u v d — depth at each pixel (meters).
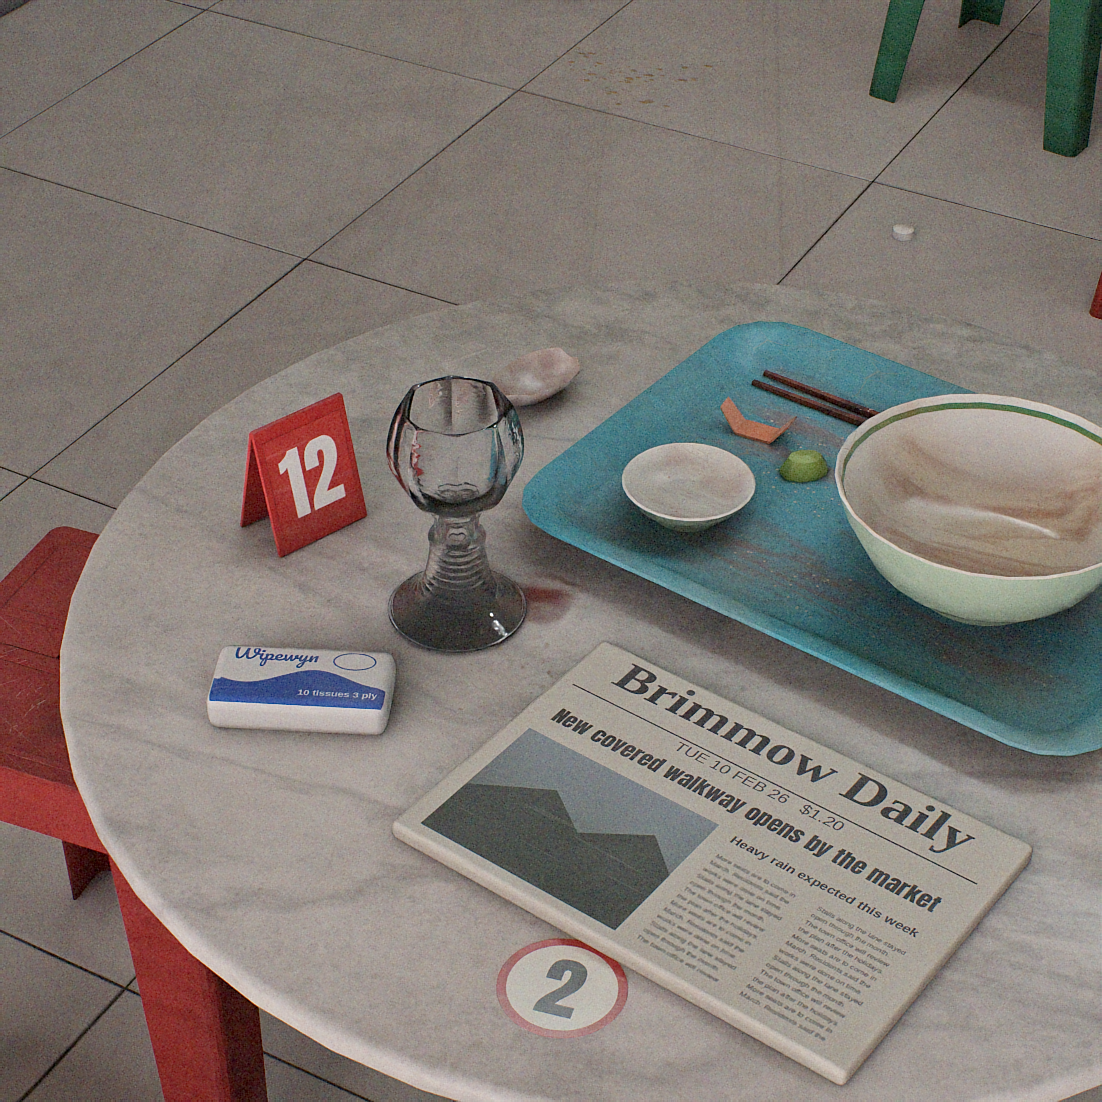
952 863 1.246
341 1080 2.079
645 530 1.488
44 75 3.677
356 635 1.414
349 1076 2.083
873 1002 1.168
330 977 1.194
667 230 3.298
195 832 1.278
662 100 3.621
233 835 1.276
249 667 1.352
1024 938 1.219
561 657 1.399
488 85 3.659
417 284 3.175
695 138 3.522
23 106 3.591
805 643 1.373
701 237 3.283
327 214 3.328
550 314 1.710
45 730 1.761
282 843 1.271
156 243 3.259
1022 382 1.642
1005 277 3.202
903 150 3.495
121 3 3.894
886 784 1.295
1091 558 1.426
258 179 3.409
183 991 1.780
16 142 3.495
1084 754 1.333
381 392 1.626
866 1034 1.151
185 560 1.472
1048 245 3.273
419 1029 1.167
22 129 3.529
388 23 3.838
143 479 1.541
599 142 3.509
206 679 1.380
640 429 1.562
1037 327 3.100
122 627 1.418
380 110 3.588
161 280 3.179
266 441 1.442
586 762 1.307
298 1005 1.181
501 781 1.294
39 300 3.135
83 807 1.718
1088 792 1.308
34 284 3.168
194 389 2.966
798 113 3.589
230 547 1.483
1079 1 3.364
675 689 1.358
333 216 3.323
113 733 1.342
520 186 3.398
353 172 3.428
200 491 1.531
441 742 1.338
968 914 1.216
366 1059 1.166
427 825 1.266
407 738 1.340
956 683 1.371
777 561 1.463
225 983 1.790
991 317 3.119
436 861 1.261
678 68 3.711
